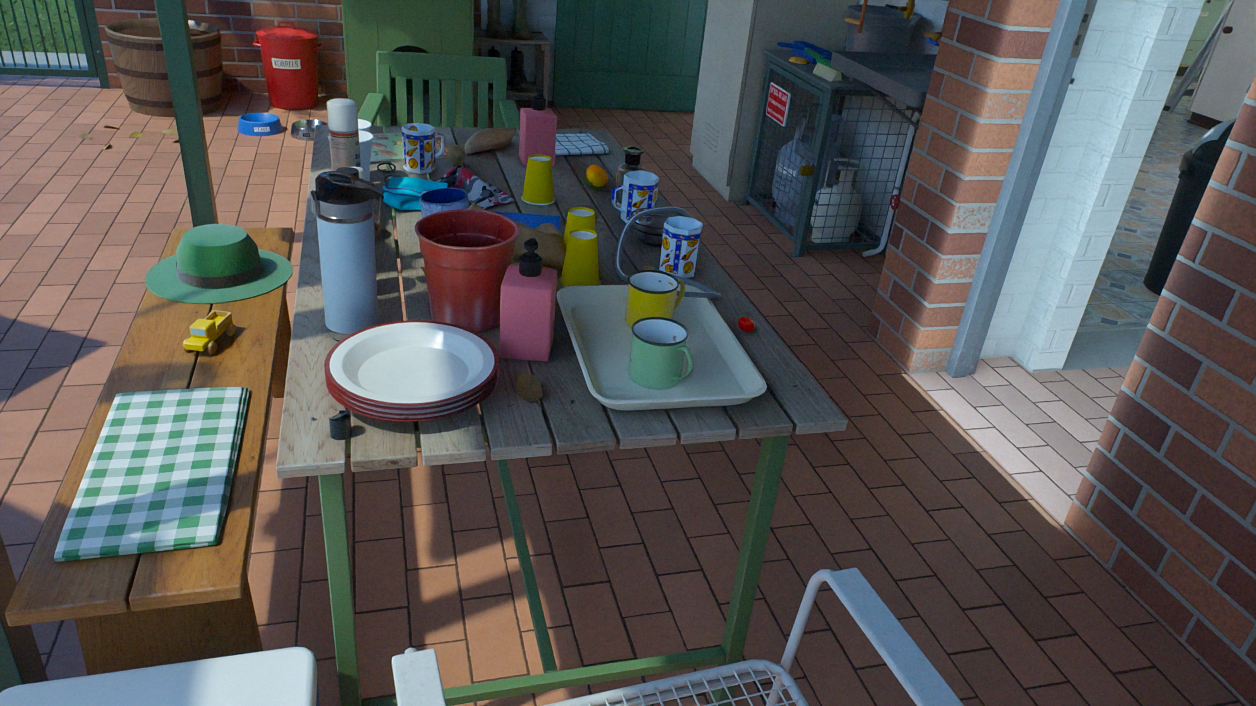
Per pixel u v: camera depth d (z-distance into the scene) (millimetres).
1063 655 1950
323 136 2274
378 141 2263
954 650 1933
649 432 1245
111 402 1689
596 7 5342
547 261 1666
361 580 1959
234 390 1738
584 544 2121
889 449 2585
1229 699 1886
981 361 3113
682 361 1343
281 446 1145
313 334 1400
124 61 4560
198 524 1405
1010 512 2376
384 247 1711
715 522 2233
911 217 2933
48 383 2507
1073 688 1872
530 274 1336
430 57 2955
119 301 2949
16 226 3380
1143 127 2678
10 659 1366
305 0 5092
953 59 2685
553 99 5555
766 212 4079
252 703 1253
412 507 2183
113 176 3910
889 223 3776
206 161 3181
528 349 1374
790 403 1345
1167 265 3704
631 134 5212
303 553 2015
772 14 3929
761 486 1459
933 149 2801
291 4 5084
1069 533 2321
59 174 3874
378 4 4278
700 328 1524
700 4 5447
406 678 960
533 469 2356
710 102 4420
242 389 1746
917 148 2882
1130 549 2143
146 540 1366
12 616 1246
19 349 2646
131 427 1608
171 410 1660
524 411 1263
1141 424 2092
